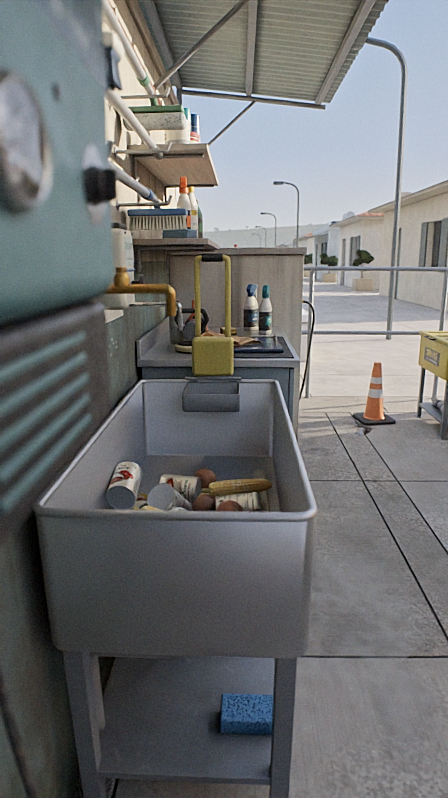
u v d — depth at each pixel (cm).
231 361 174.5
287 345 216.3
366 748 125.8
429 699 140.1
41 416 36.5
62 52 37.0
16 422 33.2
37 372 36.7
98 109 47.0
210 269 276.2
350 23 238.1
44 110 34.0
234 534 86.2
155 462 182.7
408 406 430.3
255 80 330.6
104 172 45.5
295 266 273.8
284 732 99.9
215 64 312.8
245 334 251.6
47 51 34.1
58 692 107.7
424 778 117.0
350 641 164.0
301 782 117.3
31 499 35.6
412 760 121.9
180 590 89.6
